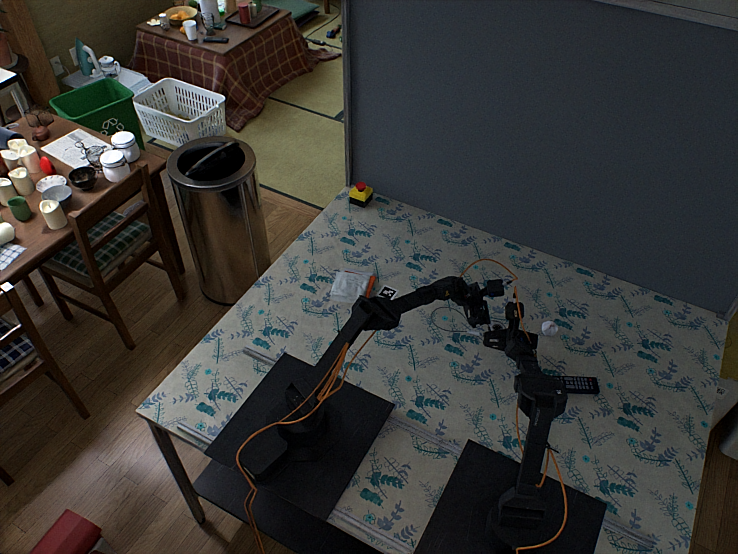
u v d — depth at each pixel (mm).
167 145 4009
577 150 1885
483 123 1985
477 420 1728
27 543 2244
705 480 2462
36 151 2750
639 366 1868
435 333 1942
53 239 2354
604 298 2060
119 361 2813
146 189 2567
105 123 3461
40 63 3970
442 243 2234
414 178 2279
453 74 1923
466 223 2299
